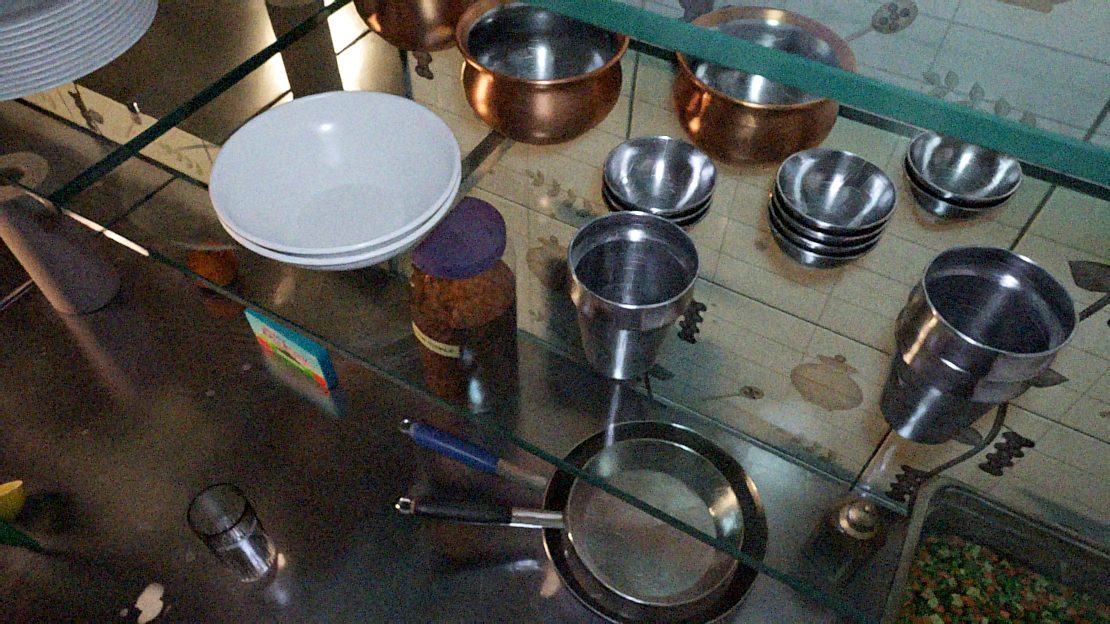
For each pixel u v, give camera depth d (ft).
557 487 3.300
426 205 1.822
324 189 1.930
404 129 1.916
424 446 3.536
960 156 1.950
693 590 3.062
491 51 2.208
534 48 2.256
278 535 3.263
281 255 1.600
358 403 3.675
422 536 3.268
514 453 3.520
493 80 1.939
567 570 3.138
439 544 3.248
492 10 2.098
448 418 3.631
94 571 3.158
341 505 3.351
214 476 3.428
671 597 3.040
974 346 1.261
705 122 1.931
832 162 1.790
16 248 3.620
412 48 2.327
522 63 2.260
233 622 3.039
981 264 1.420
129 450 3.503
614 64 2.013
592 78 1.941
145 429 3.572
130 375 3.757
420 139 1.898
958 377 1.321
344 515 3.322
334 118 1.926
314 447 3.525
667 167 1.874
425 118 1.869
